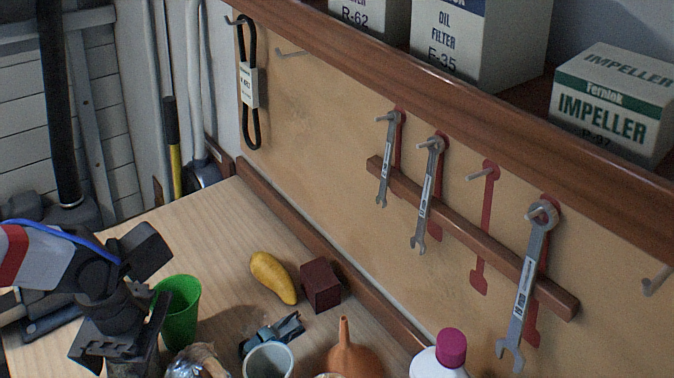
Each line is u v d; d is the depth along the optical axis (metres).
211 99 1.456
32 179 2.009
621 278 0.591
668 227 0.354
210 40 1.383
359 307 1.017
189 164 1.477
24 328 0.939
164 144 1.822
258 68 1.170
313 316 0.996
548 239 0.657
